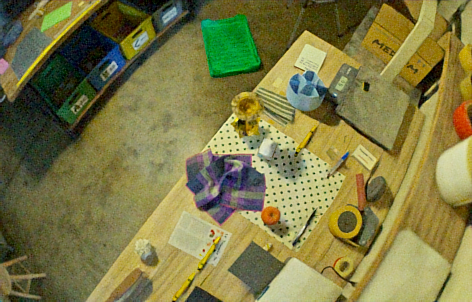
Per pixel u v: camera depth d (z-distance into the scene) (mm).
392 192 893
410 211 404
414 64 1045
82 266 1563
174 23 2088
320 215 869
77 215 1692
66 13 1216
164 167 1827
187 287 787
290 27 2262
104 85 1865
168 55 2146
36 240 1597
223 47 2156
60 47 2241
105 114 1965
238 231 855
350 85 1002
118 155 1853
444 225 391
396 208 826
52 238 1617
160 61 2126
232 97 2008
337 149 950
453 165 371
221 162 911
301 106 960
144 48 1985
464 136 437
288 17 2308
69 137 1899
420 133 982
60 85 1835
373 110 953
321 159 937
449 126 463
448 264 340
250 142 956
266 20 2287
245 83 2050
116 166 1825
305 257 823
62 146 1872
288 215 871
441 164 415
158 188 1778
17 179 1763
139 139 1895
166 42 2197
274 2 2381
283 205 883
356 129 977
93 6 1234
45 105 2005
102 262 1585
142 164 1833
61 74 1864
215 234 850
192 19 2257
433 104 974
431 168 431
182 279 797
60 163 1824
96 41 1987
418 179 424
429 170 430
